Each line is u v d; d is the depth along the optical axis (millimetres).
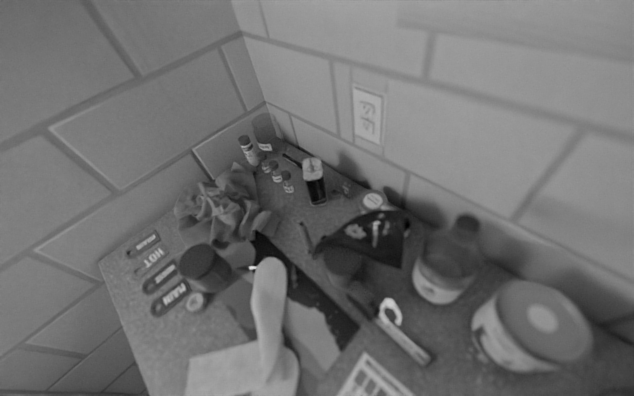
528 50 285
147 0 511
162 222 717
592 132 292
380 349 454
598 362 402
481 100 355
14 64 429
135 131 602
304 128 757
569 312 345
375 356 448
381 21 385
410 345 444
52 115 489
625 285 374
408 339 449
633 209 308
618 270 366
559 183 349
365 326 480
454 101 381
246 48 700
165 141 661
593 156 303
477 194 459
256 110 819
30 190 517
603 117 276
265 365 441
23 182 504
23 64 436
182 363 483
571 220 369
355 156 659
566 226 379
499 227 471
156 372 480
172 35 567
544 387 392
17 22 412
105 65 511
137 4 503
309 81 599
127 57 530
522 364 357
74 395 808
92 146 556
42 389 733
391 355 446
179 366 481
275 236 635
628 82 248
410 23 341
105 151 577
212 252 517
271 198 717
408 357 440
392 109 474
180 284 585
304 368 449
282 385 435
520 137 348
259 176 782
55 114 491
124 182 636
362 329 478
